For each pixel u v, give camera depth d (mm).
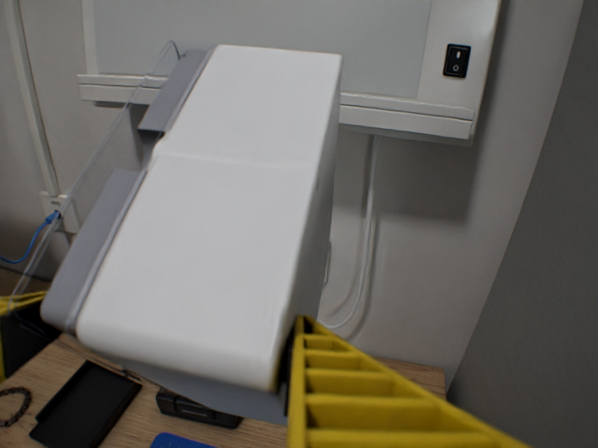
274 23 346
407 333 579
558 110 362
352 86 354
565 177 333
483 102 398
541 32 352
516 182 432
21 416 461
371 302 564
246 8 345
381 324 581
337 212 503
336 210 502
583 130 308
